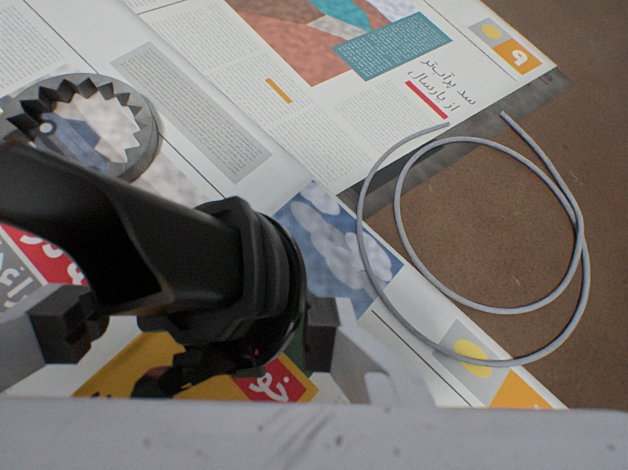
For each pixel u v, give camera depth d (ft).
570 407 0.593
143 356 0.512
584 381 0.614
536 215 0.730
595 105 0.891
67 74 0.616
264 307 0.287
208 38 0.752
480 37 0.909
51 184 0.198
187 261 0.232
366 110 0.754
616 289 0.697
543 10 1.004
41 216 0.241
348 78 0.779
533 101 0.856
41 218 0.244
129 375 0.500
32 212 0.233
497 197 0.730
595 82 0.925
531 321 0.639
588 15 1.034
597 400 0.606
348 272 0.612
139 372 0.503
